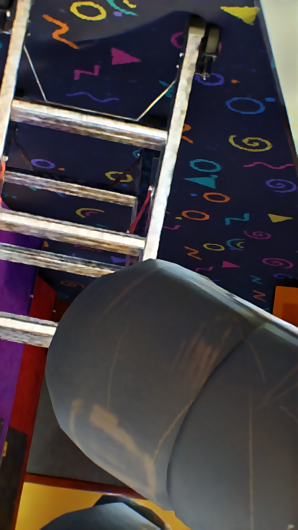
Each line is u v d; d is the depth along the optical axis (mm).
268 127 3110
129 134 2542
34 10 2656
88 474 5361
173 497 72
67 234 2548
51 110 2497
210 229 4106
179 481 71
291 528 67
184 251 4441
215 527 71
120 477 77
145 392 72
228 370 71
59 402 77
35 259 2814
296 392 69
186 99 2517
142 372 73
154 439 72
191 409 71
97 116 2528
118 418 73
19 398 4908
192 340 73
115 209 4054
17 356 4284
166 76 2894
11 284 4159
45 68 2965
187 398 71
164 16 2583
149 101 3067
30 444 5097
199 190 3710
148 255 2549
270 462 67
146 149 3078
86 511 90
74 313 78
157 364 72
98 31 2709
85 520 89
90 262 2858
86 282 5200
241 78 2835
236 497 69
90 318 76
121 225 4234
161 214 2541
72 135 3407
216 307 75
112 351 74
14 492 4943
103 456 76
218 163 3441
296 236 4024
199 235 4200
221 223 4016
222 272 4654
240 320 74
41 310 5085
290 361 71
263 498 67
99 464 78
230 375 70
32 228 2545
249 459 68
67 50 2838
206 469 70
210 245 4304
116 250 2614
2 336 2686
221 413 69
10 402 4254
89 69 2928
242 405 69
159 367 72
